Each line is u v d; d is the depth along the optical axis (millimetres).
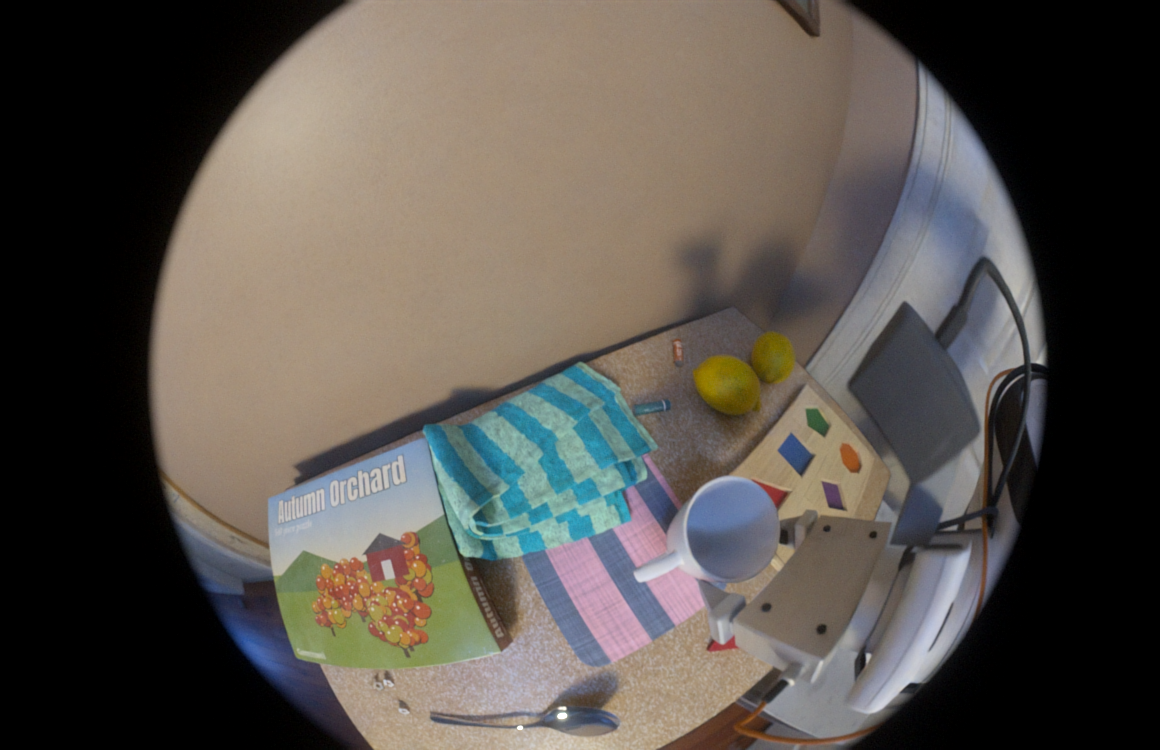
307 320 158
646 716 114
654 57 141
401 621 127
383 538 174
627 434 316
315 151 75
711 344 443
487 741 72
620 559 233
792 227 486
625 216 286
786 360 343
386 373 256
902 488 488
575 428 297
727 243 414
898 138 167
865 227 402
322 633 79
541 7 69
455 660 116
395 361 254
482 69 105
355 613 114
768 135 264
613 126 195
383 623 119
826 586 85
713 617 109
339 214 127
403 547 173
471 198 190
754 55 142
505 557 222
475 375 338
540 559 228
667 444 321
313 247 126
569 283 318
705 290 481
